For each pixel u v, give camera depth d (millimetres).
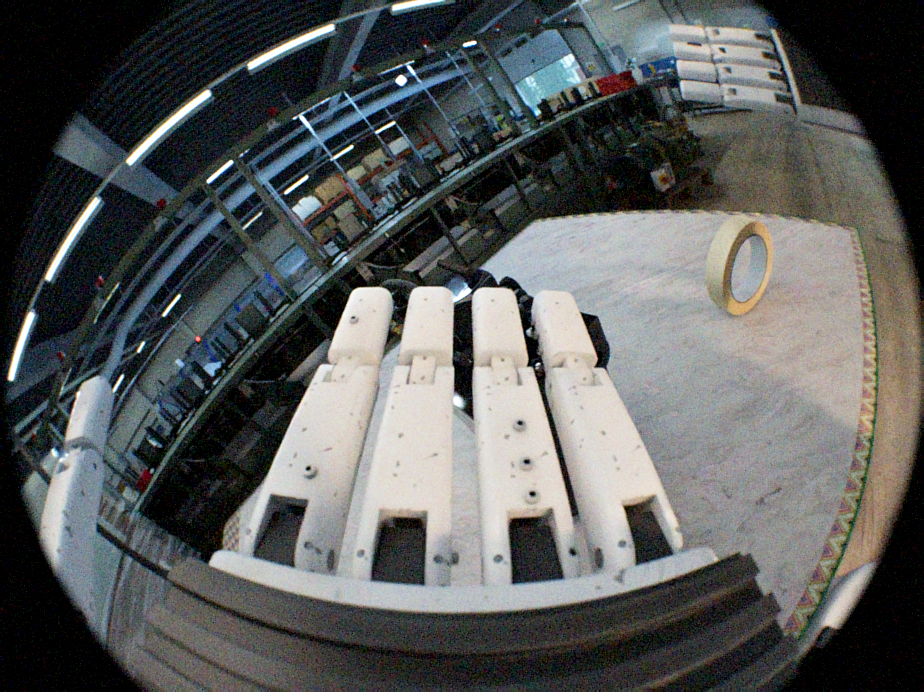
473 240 1907
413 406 64
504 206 1962
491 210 1878
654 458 241
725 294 249
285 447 53
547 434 59
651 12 3599
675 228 453
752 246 248
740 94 100
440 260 166
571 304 94
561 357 82
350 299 94
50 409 802
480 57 8525
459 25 6025
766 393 203
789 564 105
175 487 1522
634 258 462
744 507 161
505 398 67
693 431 233
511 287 263
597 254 533
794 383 185
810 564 91
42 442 726
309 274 6453
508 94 9443
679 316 330
